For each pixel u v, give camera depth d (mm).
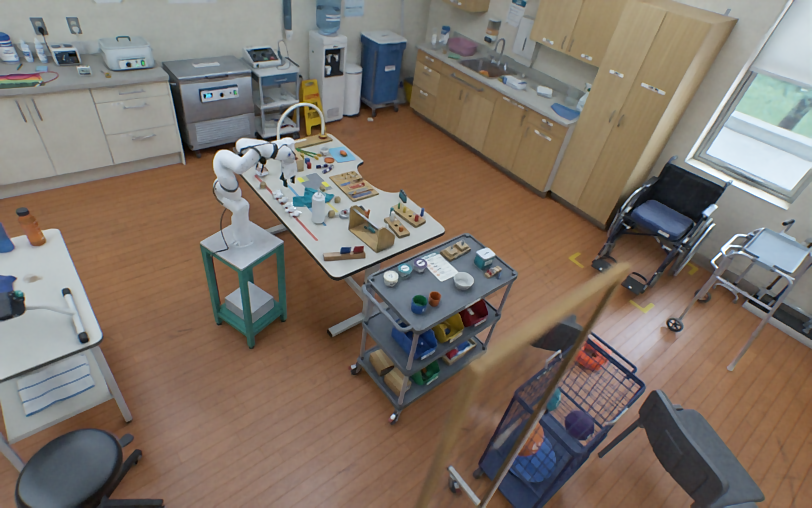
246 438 2621
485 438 1390
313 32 5087
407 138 5667
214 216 4049
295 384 2918
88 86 3676
